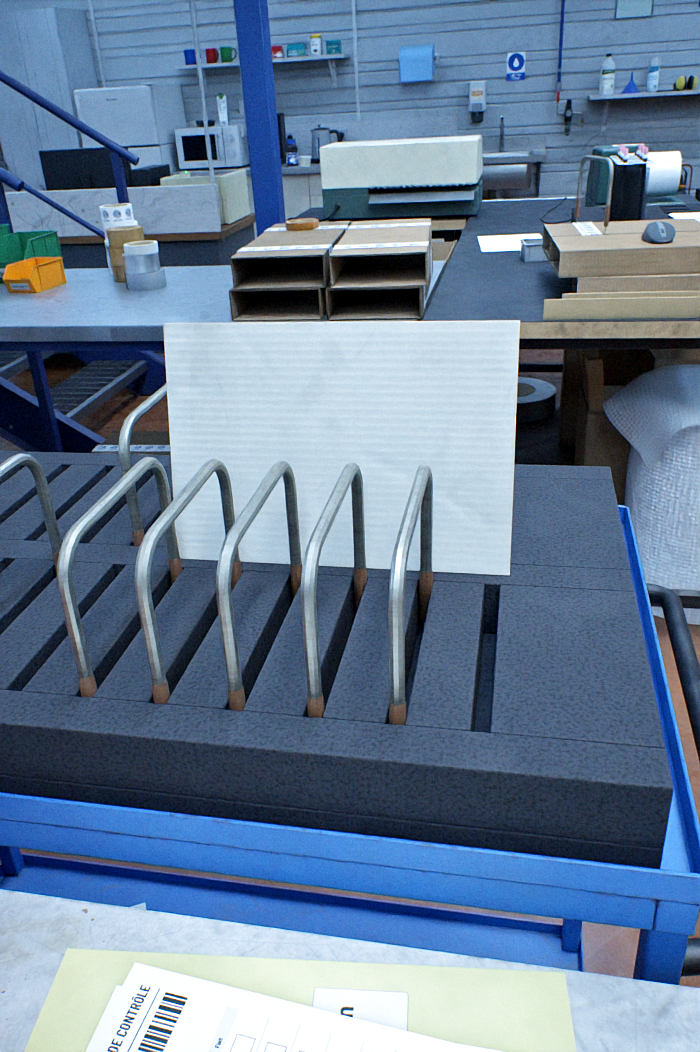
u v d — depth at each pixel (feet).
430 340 2.223
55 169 14.816
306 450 2.364
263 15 11.845
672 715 2.046
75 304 7.506
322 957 1.785
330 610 2.228
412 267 6.822
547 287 7.038
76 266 14.671
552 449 11.217
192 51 19.188
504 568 2.329
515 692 1.888
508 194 19.762
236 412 2.380
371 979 1.731
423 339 2.226
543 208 11.272
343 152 10.844
